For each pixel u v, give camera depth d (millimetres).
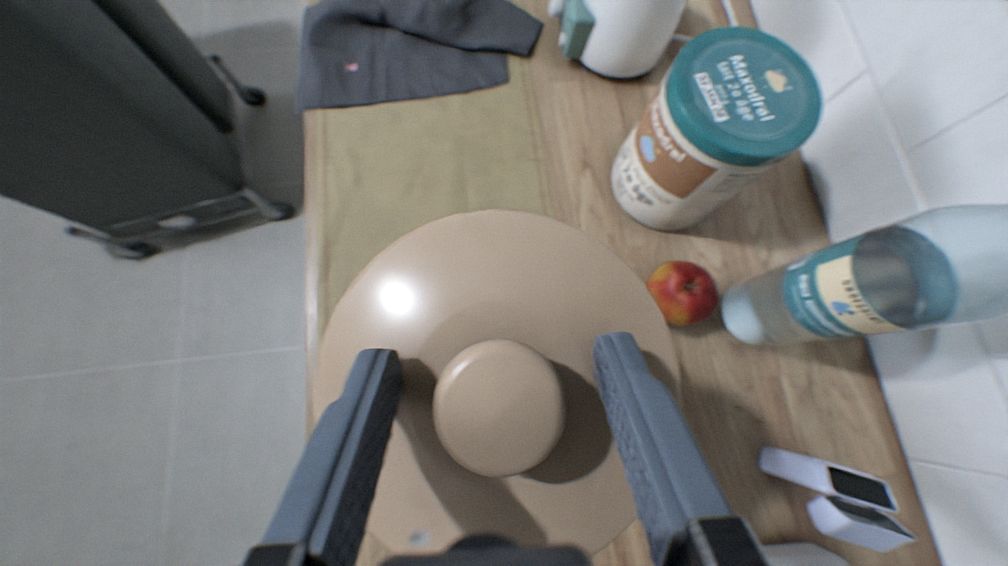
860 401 424
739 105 317
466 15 494
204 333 1273
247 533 1142
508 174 467
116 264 1312
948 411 369
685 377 419
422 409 127
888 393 421
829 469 389
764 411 415
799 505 394
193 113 1042
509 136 480
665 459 79
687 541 69
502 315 130
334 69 482
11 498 1130
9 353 1225
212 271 1325
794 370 428
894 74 385
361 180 454
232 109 1238
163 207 1128
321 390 133
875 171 411
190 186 1087
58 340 1243
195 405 1218
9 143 792
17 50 644
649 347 135
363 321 134
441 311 131
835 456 408
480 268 134
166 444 1187
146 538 1124
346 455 86
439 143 472
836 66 441
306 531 72
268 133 1465
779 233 469
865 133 418
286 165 1437
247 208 1387
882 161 404
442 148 470
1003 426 331
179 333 1269
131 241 1256
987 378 338
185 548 1124
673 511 71
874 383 430
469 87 491
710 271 452
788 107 319
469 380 104
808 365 431
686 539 69
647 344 135
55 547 1107
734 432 408
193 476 1170
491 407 103
